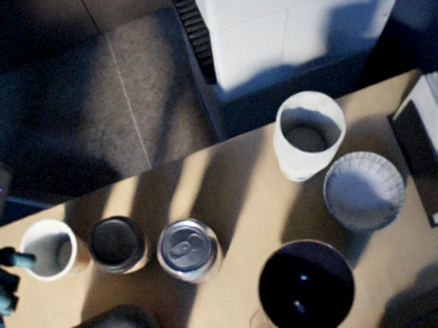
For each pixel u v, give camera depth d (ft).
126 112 4.813
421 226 1.839
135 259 1.568
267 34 2.116
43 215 1.988
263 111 2.984
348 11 2.172
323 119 1.663
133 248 1.560
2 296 1.083
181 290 1.841
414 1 2.361
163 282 1.857
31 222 1.982
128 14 4.652
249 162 1.990
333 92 3.123
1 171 2.480
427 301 1.739
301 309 1.736
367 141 1.977
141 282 1.863
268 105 2.920
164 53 5.005
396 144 1.962
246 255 1.865
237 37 2.049
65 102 4.917
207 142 4.632
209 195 1.958
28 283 1.895
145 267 1.882
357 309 1.758
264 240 1.879
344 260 1.591
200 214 1.935
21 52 4.520
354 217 1.857
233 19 1.902
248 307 1.798
